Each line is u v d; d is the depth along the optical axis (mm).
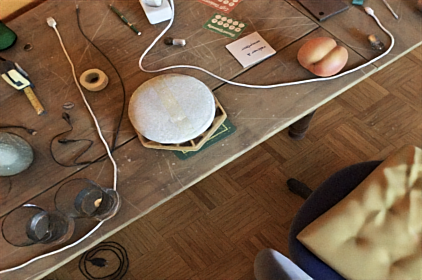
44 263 724
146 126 694
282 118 765
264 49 821
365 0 835
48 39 910
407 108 1485
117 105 823
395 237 858
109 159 782
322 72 740
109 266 1420
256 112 776
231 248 1386
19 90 853
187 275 1373
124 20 894
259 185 1454
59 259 723
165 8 848
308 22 834
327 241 881
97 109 826
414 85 1514
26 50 902
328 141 1479
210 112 690
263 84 796
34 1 977
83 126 816
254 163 1486
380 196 901
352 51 797
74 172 782
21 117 843
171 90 699
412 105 1486
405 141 1441
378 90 1526
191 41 856
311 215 953
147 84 714
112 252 1436
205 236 1413
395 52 783
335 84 776
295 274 621
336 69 733
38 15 940
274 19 848
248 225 1407
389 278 837
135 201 744
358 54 793
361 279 847
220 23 862
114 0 926
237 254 1376
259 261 662
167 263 1397
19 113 848
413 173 908
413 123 1461
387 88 1524
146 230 1449
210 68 825
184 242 1415
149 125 693
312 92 776
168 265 1394
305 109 765
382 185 908
